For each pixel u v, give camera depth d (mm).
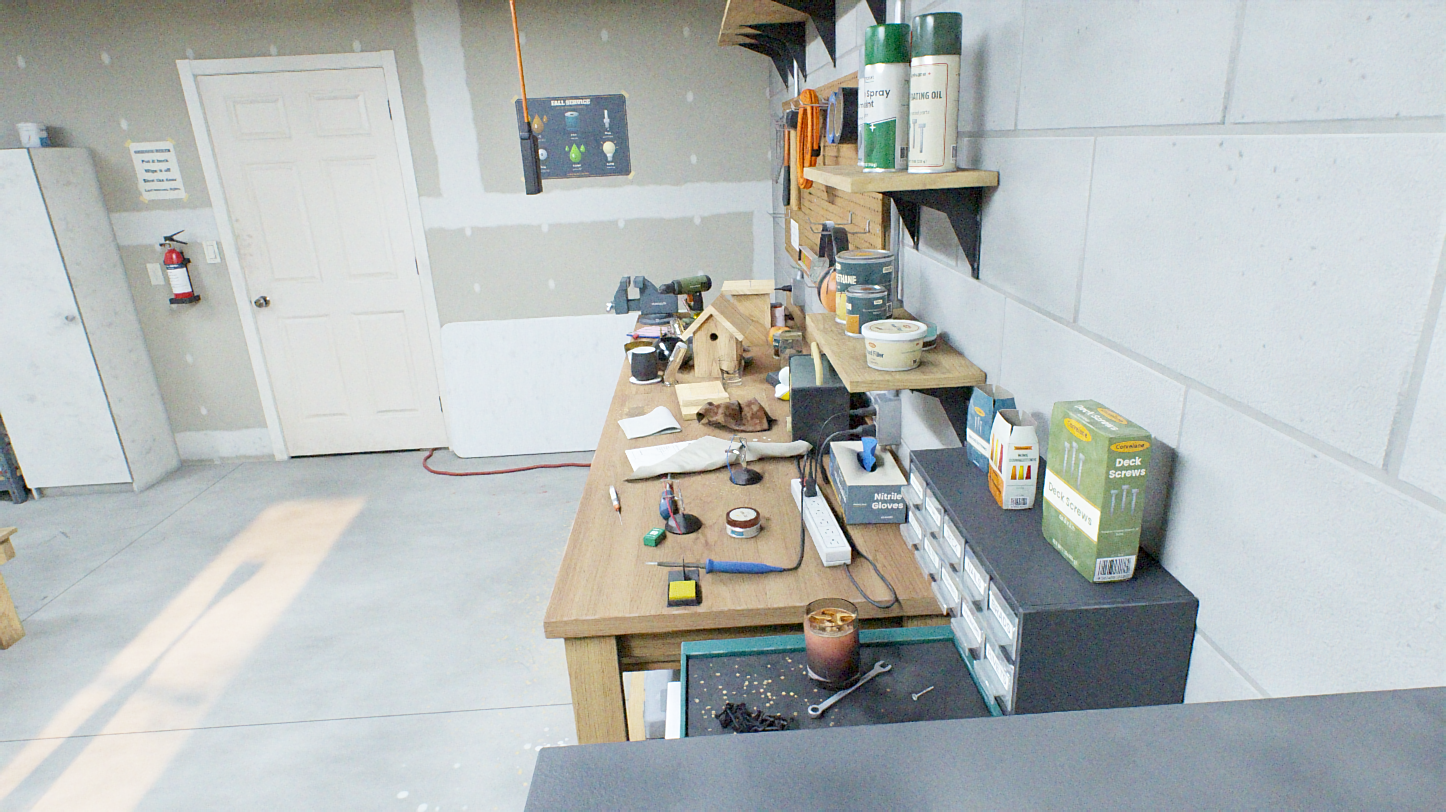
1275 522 566
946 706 1082
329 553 3417
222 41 3814
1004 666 745
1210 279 623
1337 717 181
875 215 1664
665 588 1360
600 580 1395
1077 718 185
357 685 2554
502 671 2587
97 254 3951
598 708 1371
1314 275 517
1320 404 519
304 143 3977
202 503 3985
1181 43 642
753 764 176
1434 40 425
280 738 2336
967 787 167
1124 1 722
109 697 2555
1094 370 818
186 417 4410
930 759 175
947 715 1065
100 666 2717
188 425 4426
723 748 181
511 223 4144
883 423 1652
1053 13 863
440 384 4392
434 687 2526
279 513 3829
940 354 1228
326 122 3951
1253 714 184
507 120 3981
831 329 1419
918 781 169
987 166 1084
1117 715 185
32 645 2857
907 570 1379
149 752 2306
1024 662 671
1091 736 179
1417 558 453
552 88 3942
